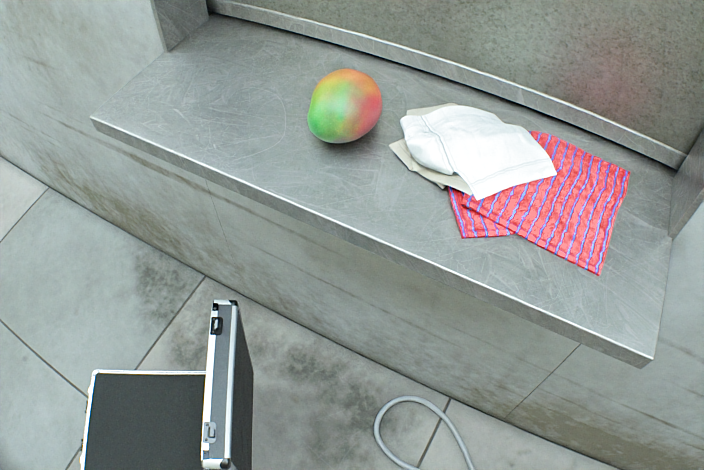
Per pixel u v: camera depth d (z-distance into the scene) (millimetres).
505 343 1052
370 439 1373
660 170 683
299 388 1464
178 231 1512
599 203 636
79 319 1588
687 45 528
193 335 1562
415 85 785
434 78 796
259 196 676
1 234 1798
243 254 1386
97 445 1246
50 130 1457
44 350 1516
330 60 825
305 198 652
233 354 957
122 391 1344
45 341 1536
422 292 1061
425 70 792
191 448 1256
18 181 1965
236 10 884
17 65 1232
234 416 930
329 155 696
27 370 1470
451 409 1419
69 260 1726
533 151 637
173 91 788
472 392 1340
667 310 719
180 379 1371
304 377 1484
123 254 1741
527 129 728
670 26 525
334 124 650
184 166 719
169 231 1554
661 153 669
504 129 661
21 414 1378
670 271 658
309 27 838
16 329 1557
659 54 565
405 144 700
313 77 798
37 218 1843
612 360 899
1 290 1647
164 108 763
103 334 1558
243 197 1135
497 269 588
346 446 1362
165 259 1728
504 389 1228
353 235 632
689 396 850
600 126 698
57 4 907
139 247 1758
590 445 1247
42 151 1656
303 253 1198
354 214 637
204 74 811
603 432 1150
